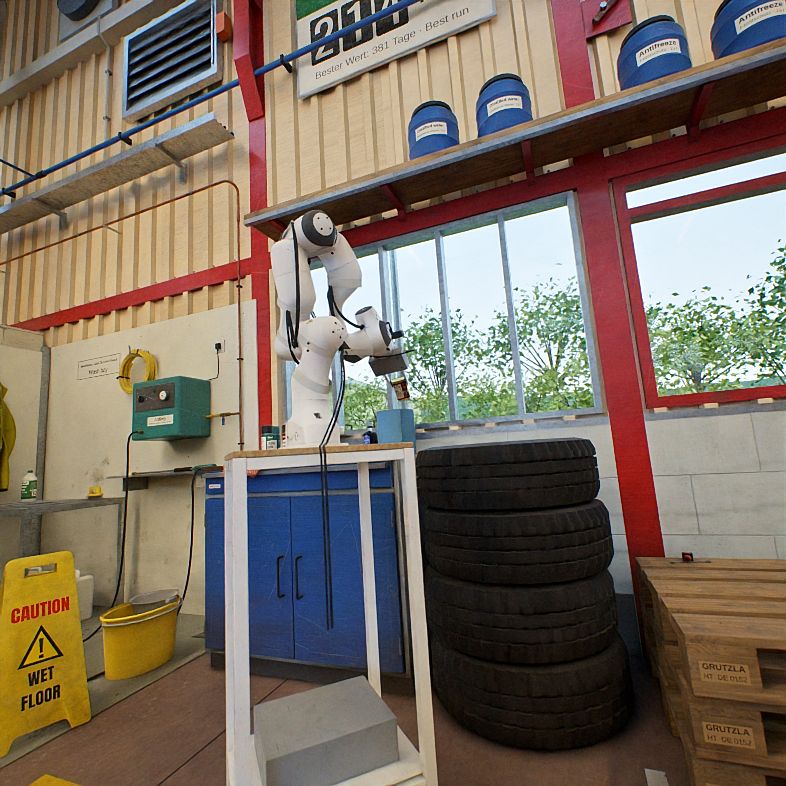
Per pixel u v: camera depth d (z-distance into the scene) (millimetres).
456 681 1465
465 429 2268
